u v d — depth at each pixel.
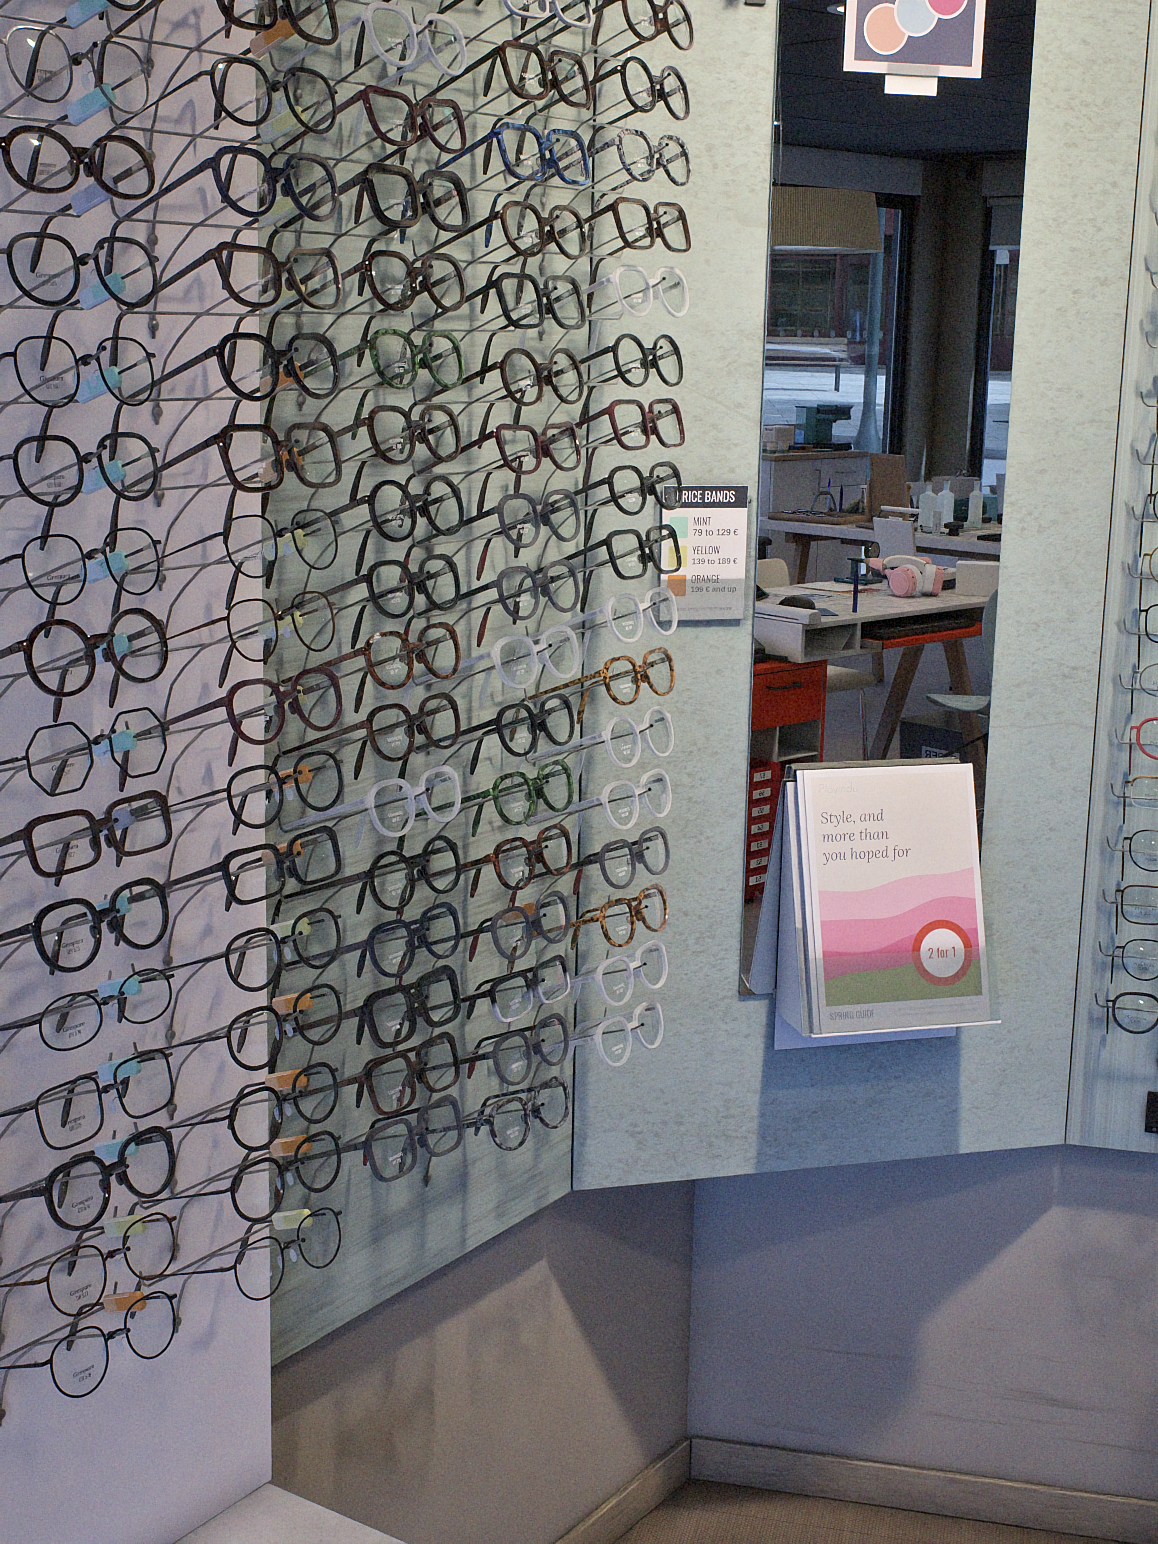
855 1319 2.730
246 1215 1.631
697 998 2.392
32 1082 1.607
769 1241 2.736
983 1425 2.719
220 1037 1.592
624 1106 2.396
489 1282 2.364
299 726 1.894
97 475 1.486
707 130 2.185
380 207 1.679
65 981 1.621
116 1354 1.726
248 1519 1.858
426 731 1.825
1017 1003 2.511
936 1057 2.496
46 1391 1.665
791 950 2.359
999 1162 2.642
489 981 2.139
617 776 2.309
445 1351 2.308
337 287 1.574
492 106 2.007
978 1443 2.725
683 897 2.361
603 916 2.126
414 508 1.771
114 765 1.633
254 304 1.491
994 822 2.451
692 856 2.354
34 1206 1.626
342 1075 2.016
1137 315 2.358
